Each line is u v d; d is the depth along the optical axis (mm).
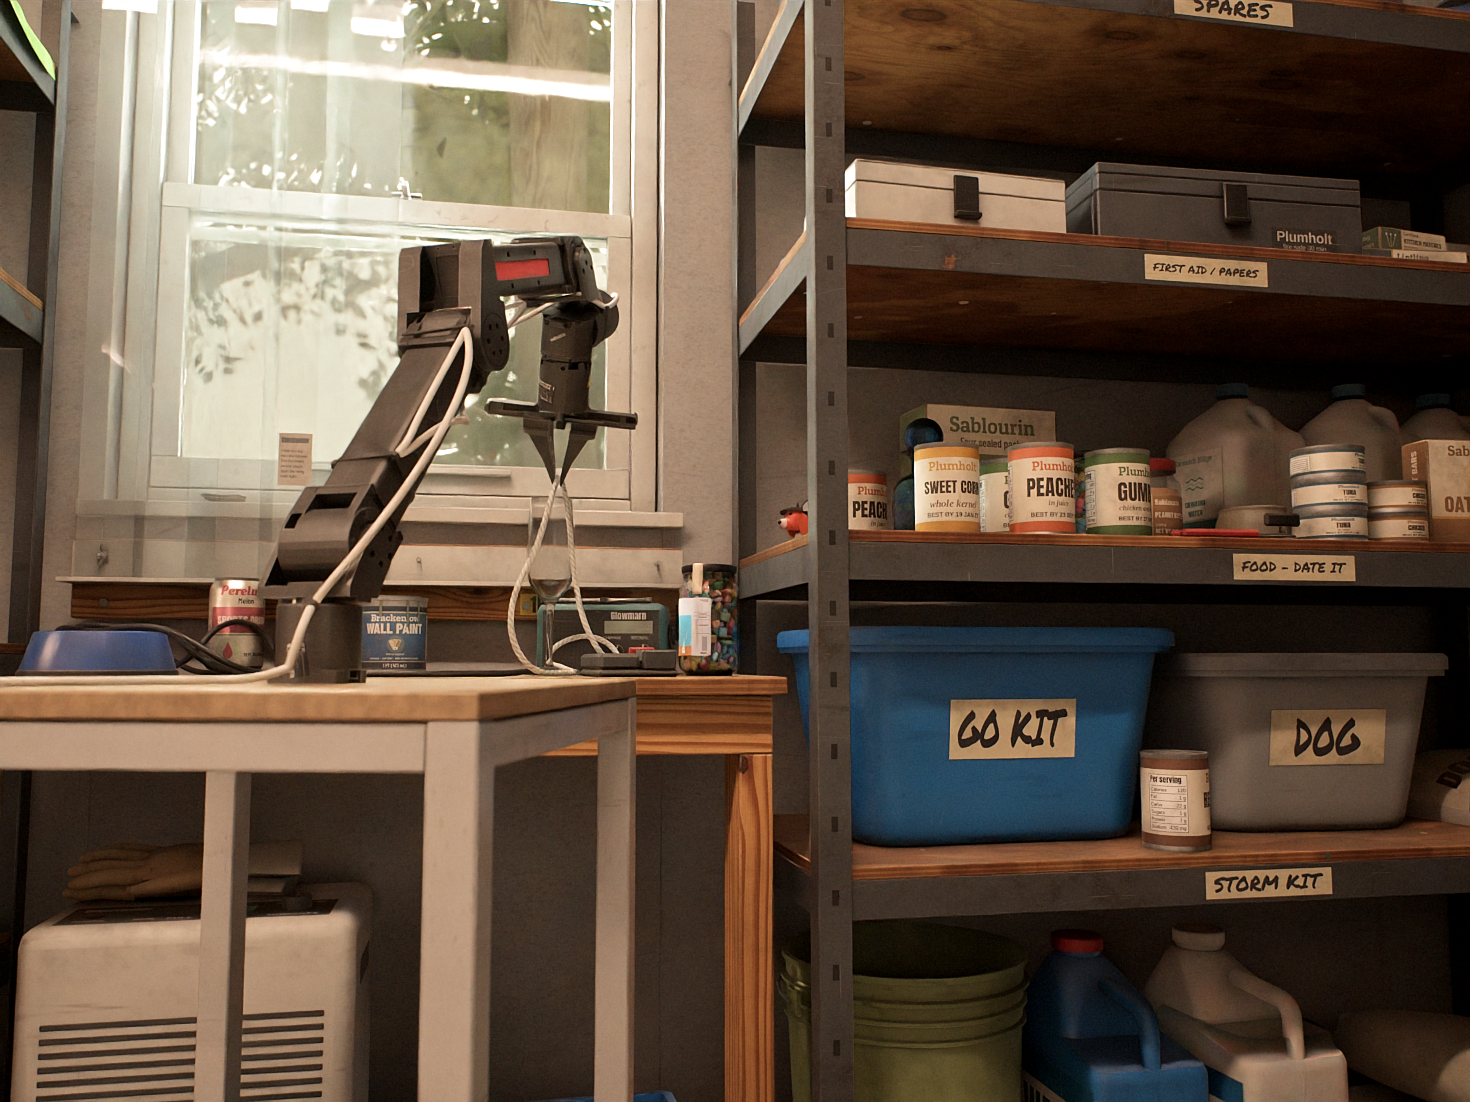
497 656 1723
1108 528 1443
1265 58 1637
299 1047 1298
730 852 1387
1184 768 1390
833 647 1296
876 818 1414
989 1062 1400
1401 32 1519
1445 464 1550
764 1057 1321
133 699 676
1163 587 1879
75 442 1637
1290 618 1982
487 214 1827
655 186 1879
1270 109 1788
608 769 1074
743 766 1345
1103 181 1492
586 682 935
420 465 904
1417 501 1501
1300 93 1738
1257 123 1835
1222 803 1535
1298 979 1927
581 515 1735
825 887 1270
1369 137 1884
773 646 1805
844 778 1285
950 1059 1378
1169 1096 1423
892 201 1416
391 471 960
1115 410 1953
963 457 1402
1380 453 1677
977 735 1426
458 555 1689
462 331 1056
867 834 1423
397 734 660
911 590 1797
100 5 1695
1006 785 1437
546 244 1252
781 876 1444
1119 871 1341
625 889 1062
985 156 1885
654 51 1899
